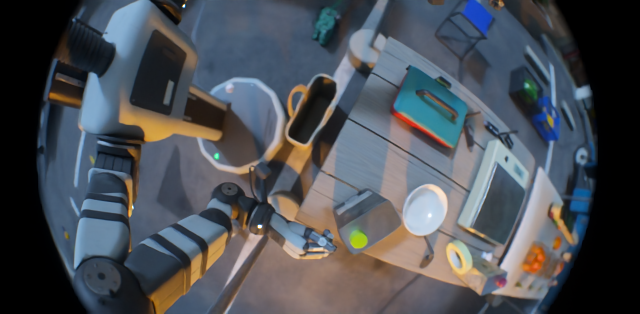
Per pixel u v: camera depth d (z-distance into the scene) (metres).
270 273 1.234
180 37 0.328
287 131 0.924
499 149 0.479
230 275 1.232
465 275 0.452
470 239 0.530
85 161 1.266
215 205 0.312
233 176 1.259
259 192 1.255
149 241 0.158
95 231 0.106
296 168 1.258
